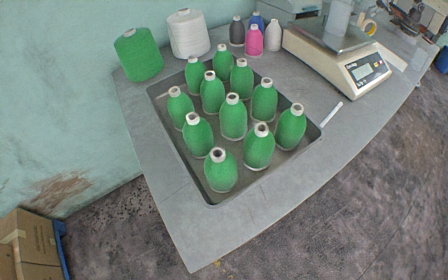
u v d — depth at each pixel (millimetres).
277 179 384
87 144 868
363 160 1188
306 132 421
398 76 527
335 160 389
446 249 661
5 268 479
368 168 1150
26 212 817
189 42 571
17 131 562
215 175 316
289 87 520
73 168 916
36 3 319
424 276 637
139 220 1146
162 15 619
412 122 1297
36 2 316
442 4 607
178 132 470
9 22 292
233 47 656
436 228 780
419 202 929
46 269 728
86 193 1128
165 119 498
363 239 915
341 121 442
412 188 998
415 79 517
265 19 725
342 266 860
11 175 656
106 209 1199
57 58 505
